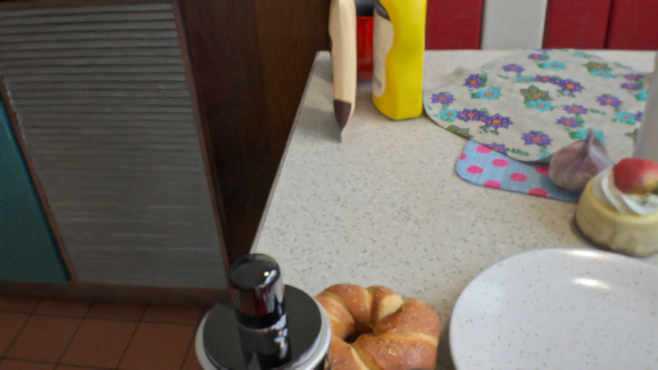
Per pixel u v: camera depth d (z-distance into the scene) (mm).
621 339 401
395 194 575
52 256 1339
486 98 732
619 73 782
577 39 1269
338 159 635
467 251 500
